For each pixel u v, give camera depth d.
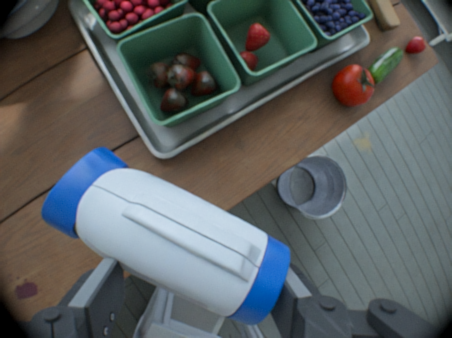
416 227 1.327
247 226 0.098
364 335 0.060
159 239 0.088
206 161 0.339
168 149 0.326
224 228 0.088
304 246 1.186
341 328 0.057
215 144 0.344
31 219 0.288
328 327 0.058
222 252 0.082
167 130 0.333
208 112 0.346
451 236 1.379
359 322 0.065
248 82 0.330
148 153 0.326
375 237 1.270
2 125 0.292
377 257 1.257
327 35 0.328
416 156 1.378
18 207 0.287
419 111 1.422
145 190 0.101
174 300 0.817
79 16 0.313
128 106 0.307
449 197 1.404
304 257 1.180
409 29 0.445
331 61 0.370
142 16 0.308
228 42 0.291
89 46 0.305
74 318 0.062
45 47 0.313
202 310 0.831
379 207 1.290
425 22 1.547
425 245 1.329
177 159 0.332
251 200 1.161
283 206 1.188
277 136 0.363
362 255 1.240
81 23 0.306
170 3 0.321
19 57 0.304
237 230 0.094
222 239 0.084
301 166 1.185
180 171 0.331
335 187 1.057
